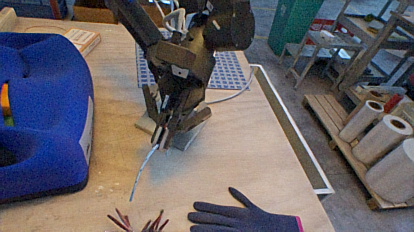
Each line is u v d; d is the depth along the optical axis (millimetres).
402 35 2033
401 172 1246
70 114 409
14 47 559
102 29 851
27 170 335
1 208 399
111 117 572
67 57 529
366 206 1431
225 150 553
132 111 596
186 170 501
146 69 721
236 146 566
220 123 612
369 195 1489
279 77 2277
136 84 670
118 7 474
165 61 294
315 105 1914
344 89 1991
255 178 512
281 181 517
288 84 2216
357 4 4347
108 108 591
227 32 313
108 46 782
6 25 731
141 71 711
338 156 1679
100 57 734
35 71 534
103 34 829
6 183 340
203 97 367
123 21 486
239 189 488
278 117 788
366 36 1889
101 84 649
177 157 521
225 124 612
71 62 520
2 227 380
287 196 493
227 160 534
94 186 449
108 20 1874
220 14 317
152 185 467
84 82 486
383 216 1400
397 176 1269
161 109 368
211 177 498
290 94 2111
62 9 2025
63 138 362
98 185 451
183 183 480
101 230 398
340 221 1339
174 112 364
